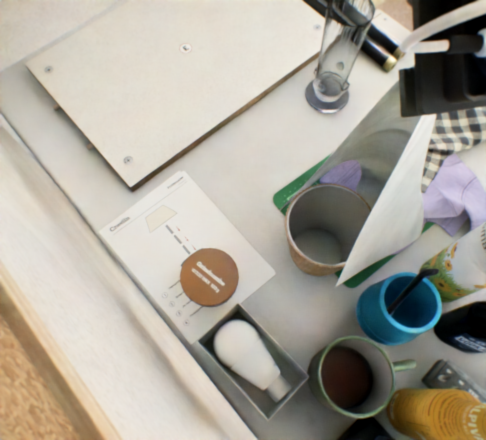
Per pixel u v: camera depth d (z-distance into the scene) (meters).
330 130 0.646
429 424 0.383
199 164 0.627
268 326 0.541
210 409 0.597
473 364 0.521
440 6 0.199
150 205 0.603
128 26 0.705
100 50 0.687
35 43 0.922
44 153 0.637
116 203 0.606
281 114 0.658
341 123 0.650
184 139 0.624
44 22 0.901
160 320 1.020
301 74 0.685
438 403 0.380
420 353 0.527
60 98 0.653
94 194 0.611
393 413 0.476
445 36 0.199
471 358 0.524
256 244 0.581
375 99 0.666
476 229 0.429
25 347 0.146
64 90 0.659
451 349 0.528
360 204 0.483
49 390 0.139
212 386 0.970
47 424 0.121
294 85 0.677
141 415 0.252
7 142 0.807
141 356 0.403
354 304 0.550
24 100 0.672
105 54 0.684
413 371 0.519
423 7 0.199
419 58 0.205
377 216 0.402
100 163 0.630
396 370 0.443
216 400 0.793
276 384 0.474
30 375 0.135
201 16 0.711
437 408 0.378
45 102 0.670
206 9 0.717
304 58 0.676
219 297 0.526
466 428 0.340
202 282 0.534
